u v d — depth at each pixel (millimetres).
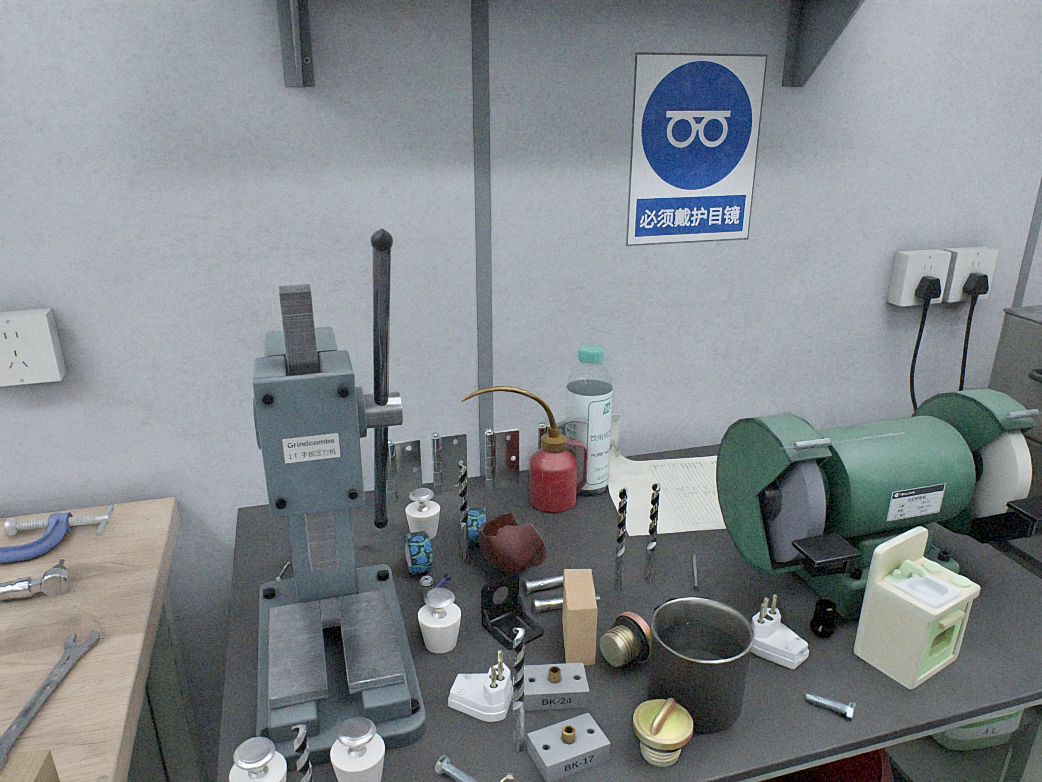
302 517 796
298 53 898
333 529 713
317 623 785
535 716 739
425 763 688
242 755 617
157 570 924
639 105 1095
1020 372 1042
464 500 943
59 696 732
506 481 1155
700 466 1218
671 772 679
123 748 691
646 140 1116
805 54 1108
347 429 658
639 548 1006
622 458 1219
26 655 784
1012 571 956
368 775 640
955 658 807
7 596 855
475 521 985
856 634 812
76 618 839
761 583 936
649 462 1230
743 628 737
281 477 656
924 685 776
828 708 743
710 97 1119
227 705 751
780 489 837
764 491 854
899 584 770
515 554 912
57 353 979
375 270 599
